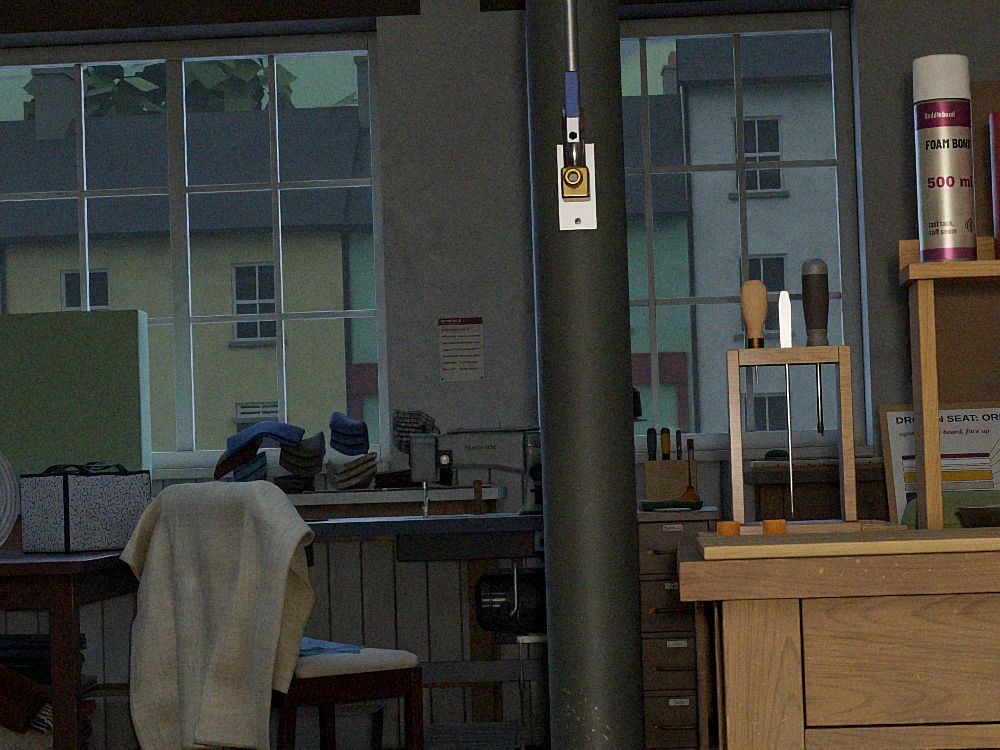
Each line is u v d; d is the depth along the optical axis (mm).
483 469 8251
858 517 7726
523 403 8249
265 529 5876
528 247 8267
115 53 8664
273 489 5926
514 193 8276
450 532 7149
